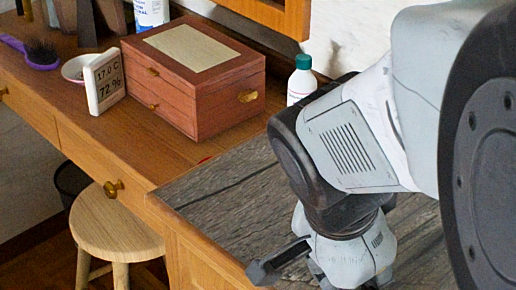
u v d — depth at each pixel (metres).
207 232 0.806
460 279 0.193
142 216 1.173
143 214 1.166
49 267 1.991
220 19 1.374
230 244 0.791
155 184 1.062
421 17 0.233
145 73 1.169
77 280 1.696
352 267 0.552
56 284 1.941
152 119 1.198
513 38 0.147
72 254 2.035
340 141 0.347
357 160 0.340
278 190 0.866
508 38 0.149
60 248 2.053
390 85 0.256
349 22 1.125
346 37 1.146
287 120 0.432
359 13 1.099
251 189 0.867
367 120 0.298
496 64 0.156
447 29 0.212
